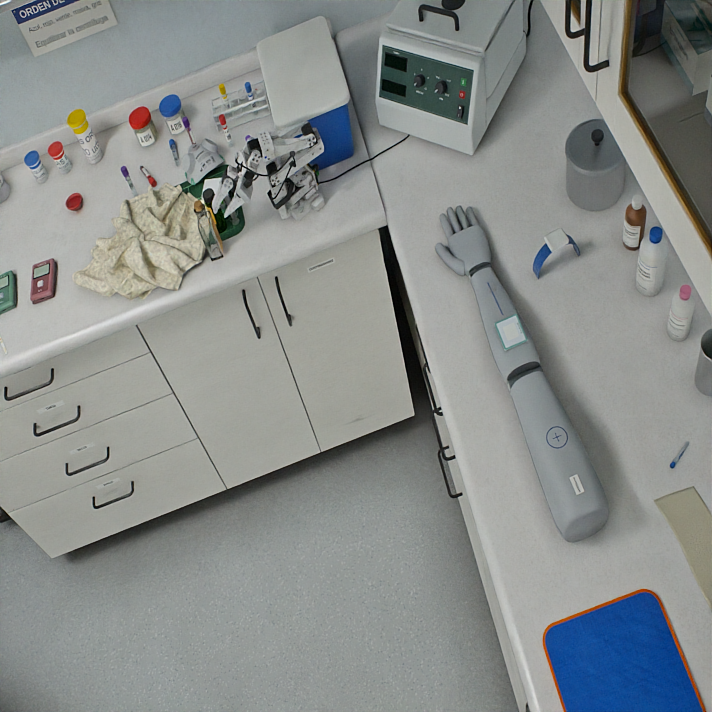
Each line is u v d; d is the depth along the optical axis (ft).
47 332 6.423
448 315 5.689
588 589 4.569
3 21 6.708
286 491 8.722
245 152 6.020
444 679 7.428
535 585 4.642
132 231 6.586
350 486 8.589
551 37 6.863
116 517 8.330
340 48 7.401
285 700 7.640
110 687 8.068
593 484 4.561
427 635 7.655
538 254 5.617
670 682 4.238
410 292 5.887
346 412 8.118
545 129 6.361
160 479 8.084
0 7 5.884
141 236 6.583
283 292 6.770
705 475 4.747
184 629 8.200
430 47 6.174
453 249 5.863
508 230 5.947
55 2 6.689
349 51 7.339
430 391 6.384
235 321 6.857
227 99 7.109
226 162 6.959
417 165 6.464
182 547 8.658
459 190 6.240
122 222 6.593
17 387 6.735
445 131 6.340
